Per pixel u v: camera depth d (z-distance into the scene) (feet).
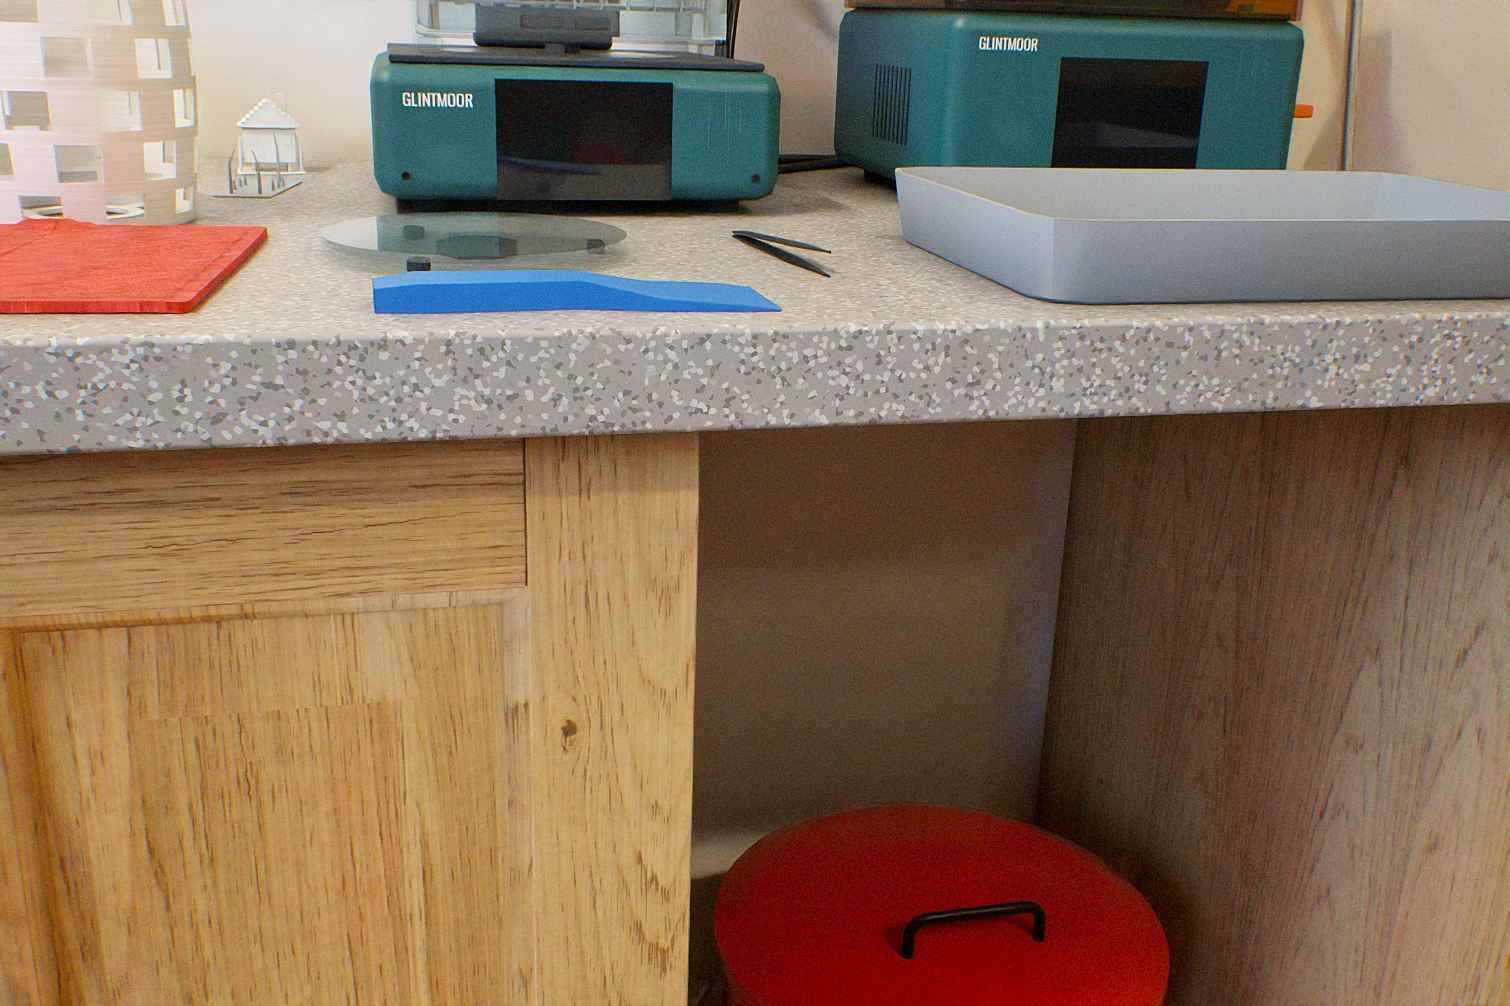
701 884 4.348
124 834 1.881
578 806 2.015
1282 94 2.825
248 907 1.949
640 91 2.513
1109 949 3.075
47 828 1.870
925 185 2.248
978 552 4.211
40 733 1.828
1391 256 1.982
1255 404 1.916
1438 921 2.725
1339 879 3.013
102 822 1.874
